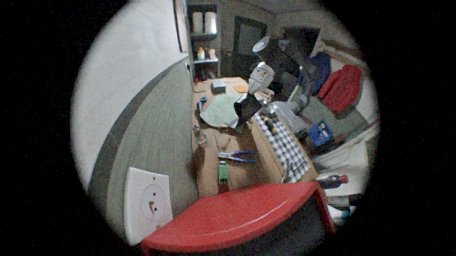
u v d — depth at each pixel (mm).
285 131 423
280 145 364
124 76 51
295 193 58
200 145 357
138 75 77
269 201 74
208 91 685
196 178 268
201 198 208
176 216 75
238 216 63
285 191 78
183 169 199
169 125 185
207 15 380
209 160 320
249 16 833
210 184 258
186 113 385
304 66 208
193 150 345
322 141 668
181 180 163
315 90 809
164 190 85
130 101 66
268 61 191
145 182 59
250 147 363
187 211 99
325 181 146
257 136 402
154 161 98
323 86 647
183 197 136
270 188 121
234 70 1906
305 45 1316
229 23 946
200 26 456
